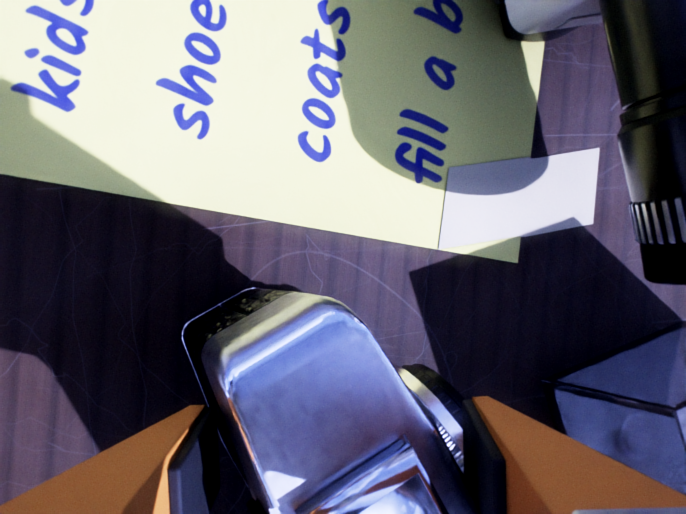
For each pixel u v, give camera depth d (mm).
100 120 186
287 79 200
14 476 177
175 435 126
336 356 122
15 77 181
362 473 120
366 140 206
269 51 199
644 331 230
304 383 120
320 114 203
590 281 225
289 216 199
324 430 121
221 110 195
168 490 115
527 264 219
